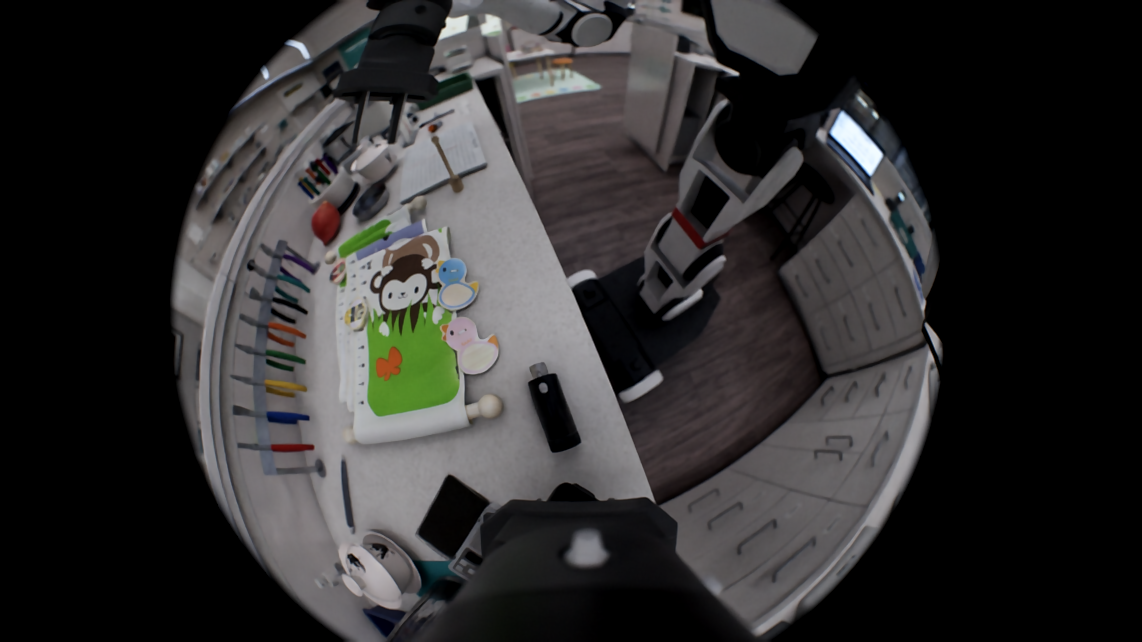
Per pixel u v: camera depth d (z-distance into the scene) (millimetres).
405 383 242
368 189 373
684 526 582
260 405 149
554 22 190
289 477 168
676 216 491
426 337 263
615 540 54
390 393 238
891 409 224
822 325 875
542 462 221
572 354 255
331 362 275
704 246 467
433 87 171
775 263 1229
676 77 867
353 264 308
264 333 190
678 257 565
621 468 213
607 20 183
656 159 1537
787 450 620
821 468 371
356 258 307
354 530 185
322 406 252
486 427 236
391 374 250
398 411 232
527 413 239
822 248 752
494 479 217
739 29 80
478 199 342
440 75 745
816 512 241
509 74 756
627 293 1056
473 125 440
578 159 1623
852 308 634
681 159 1535
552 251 298
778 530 295
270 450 135
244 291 179
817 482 336
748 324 1123
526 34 2293
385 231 319
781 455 621
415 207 324
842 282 674
